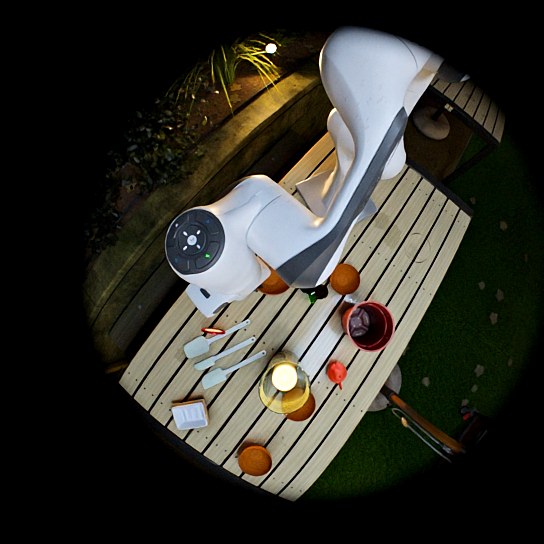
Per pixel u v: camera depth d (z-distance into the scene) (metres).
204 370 0.710
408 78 0.201
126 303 0.995
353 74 0.188
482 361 1.686
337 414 0.749
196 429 0.664
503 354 1.731
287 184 0.889
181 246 0.205
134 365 0.671
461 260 1.825
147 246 0.877
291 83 1.112
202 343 0.714
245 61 1.122
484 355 1.699
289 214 0.256
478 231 1.917
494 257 1.903
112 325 0.972
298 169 0.910
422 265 0.913
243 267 0.262
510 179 2.162
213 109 1.020
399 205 0.952
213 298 0.331
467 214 1.012
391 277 0.881
